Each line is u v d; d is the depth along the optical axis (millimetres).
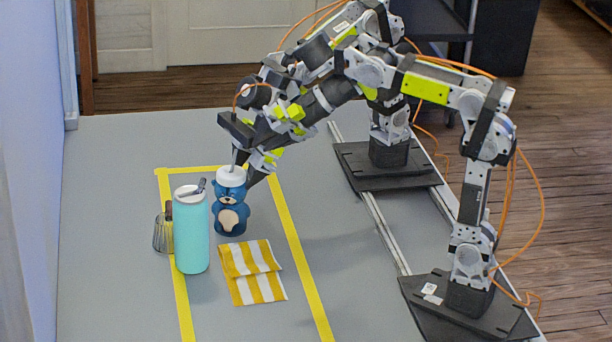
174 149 2194
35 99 1529
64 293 1679
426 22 3995
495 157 1468
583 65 4957
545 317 2969
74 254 1791
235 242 1865
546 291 3097
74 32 4356
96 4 4301
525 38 4602
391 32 1878
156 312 1650
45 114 1716
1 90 1087
